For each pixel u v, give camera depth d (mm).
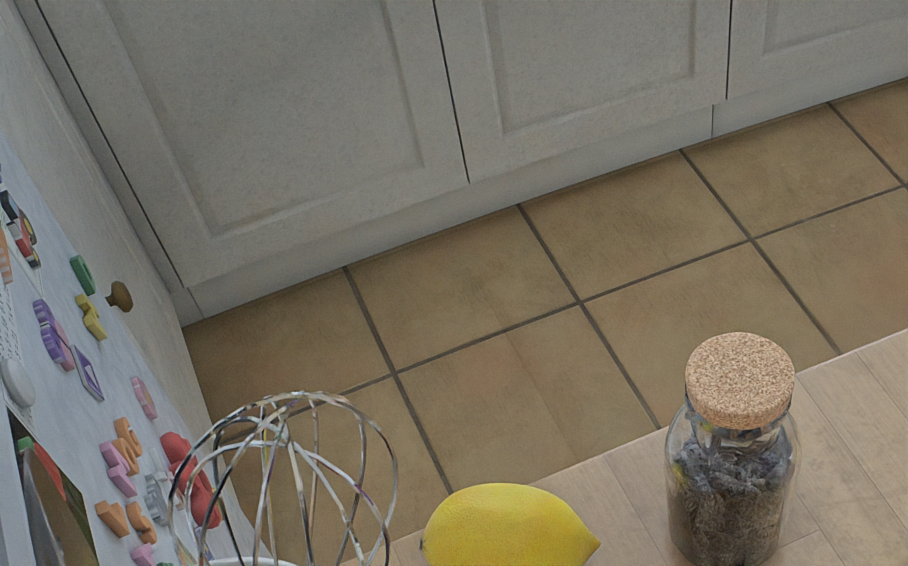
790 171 1974
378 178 1671
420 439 1656
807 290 1821
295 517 1583
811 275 1839
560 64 1654
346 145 1585
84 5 1218
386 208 1722
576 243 1871
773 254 1863
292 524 1577
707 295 1812
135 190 1464
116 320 969
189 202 1528
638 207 1919
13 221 684
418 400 1694
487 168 1756
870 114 2064
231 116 1449
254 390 1702
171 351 1401
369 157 1624
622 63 1710
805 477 549
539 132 1747
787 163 1985
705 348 432
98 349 836
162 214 1519
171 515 240
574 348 1750
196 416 1388
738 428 423
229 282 1742
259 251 1664
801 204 1929
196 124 1431
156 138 1416
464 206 1862
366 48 1468
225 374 1719
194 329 1768
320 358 1736
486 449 1648
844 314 1795
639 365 1733
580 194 1935
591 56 1669
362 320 1778
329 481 1615
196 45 1338
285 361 1733
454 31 1514
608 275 1833
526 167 1858
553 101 1708
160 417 998
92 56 1276
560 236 1880
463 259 1849
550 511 480
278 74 1433
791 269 1845
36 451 542
